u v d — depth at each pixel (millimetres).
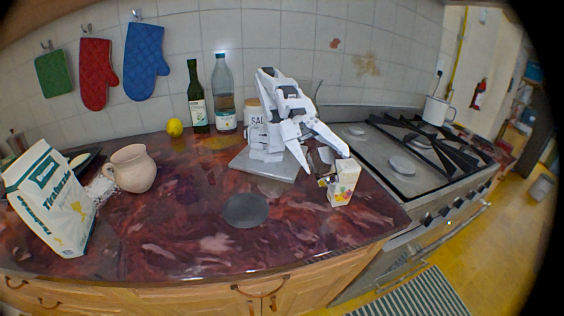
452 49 718
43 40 358
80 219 267
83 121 595
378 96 835
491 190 651
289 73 697
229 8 514
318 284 477
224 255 280
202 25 530
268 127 415
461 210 489
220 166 492
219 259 273
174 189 414
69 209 240
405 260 684
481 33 655
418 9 572
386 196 381
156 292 304
